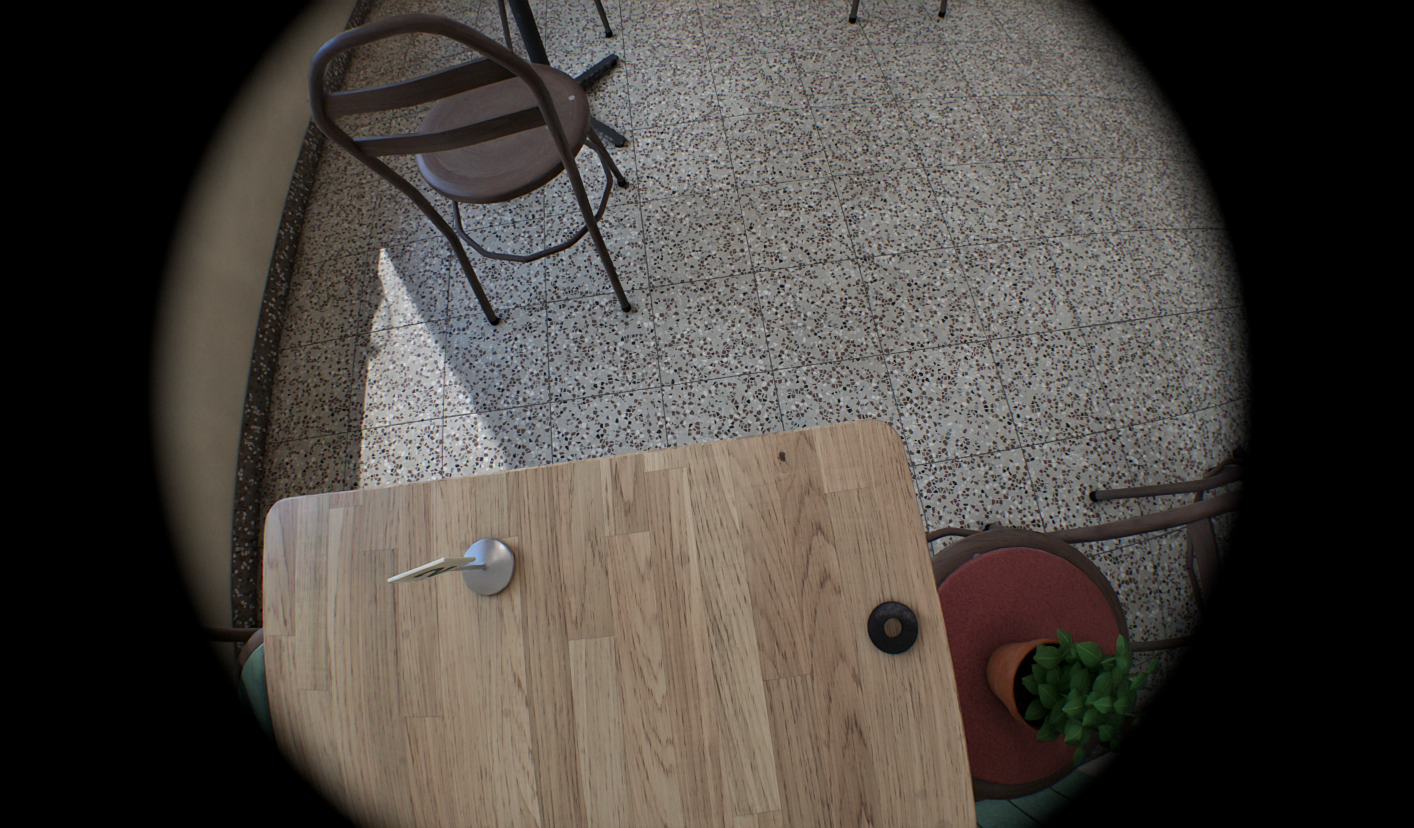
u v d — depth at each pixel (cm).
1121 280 131.0
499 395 128.5
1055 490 114.1
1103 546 109.1
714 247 139.4
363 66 176.1
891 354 127.0
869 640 40.8
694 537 44.2
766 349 129.0
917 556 42.8
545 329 133.8
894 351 127.3
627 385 127.7
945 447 118.9
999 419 120.4
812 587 42.5
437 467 123.2
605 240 141.9
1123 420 118.4
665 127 154.4
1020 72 158.3
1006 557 67.3
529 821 37.2
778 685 40.1
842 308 131.7
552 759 38.9
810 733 38.8
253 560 115.5
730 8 172.9
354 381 131.9
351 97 63.0
